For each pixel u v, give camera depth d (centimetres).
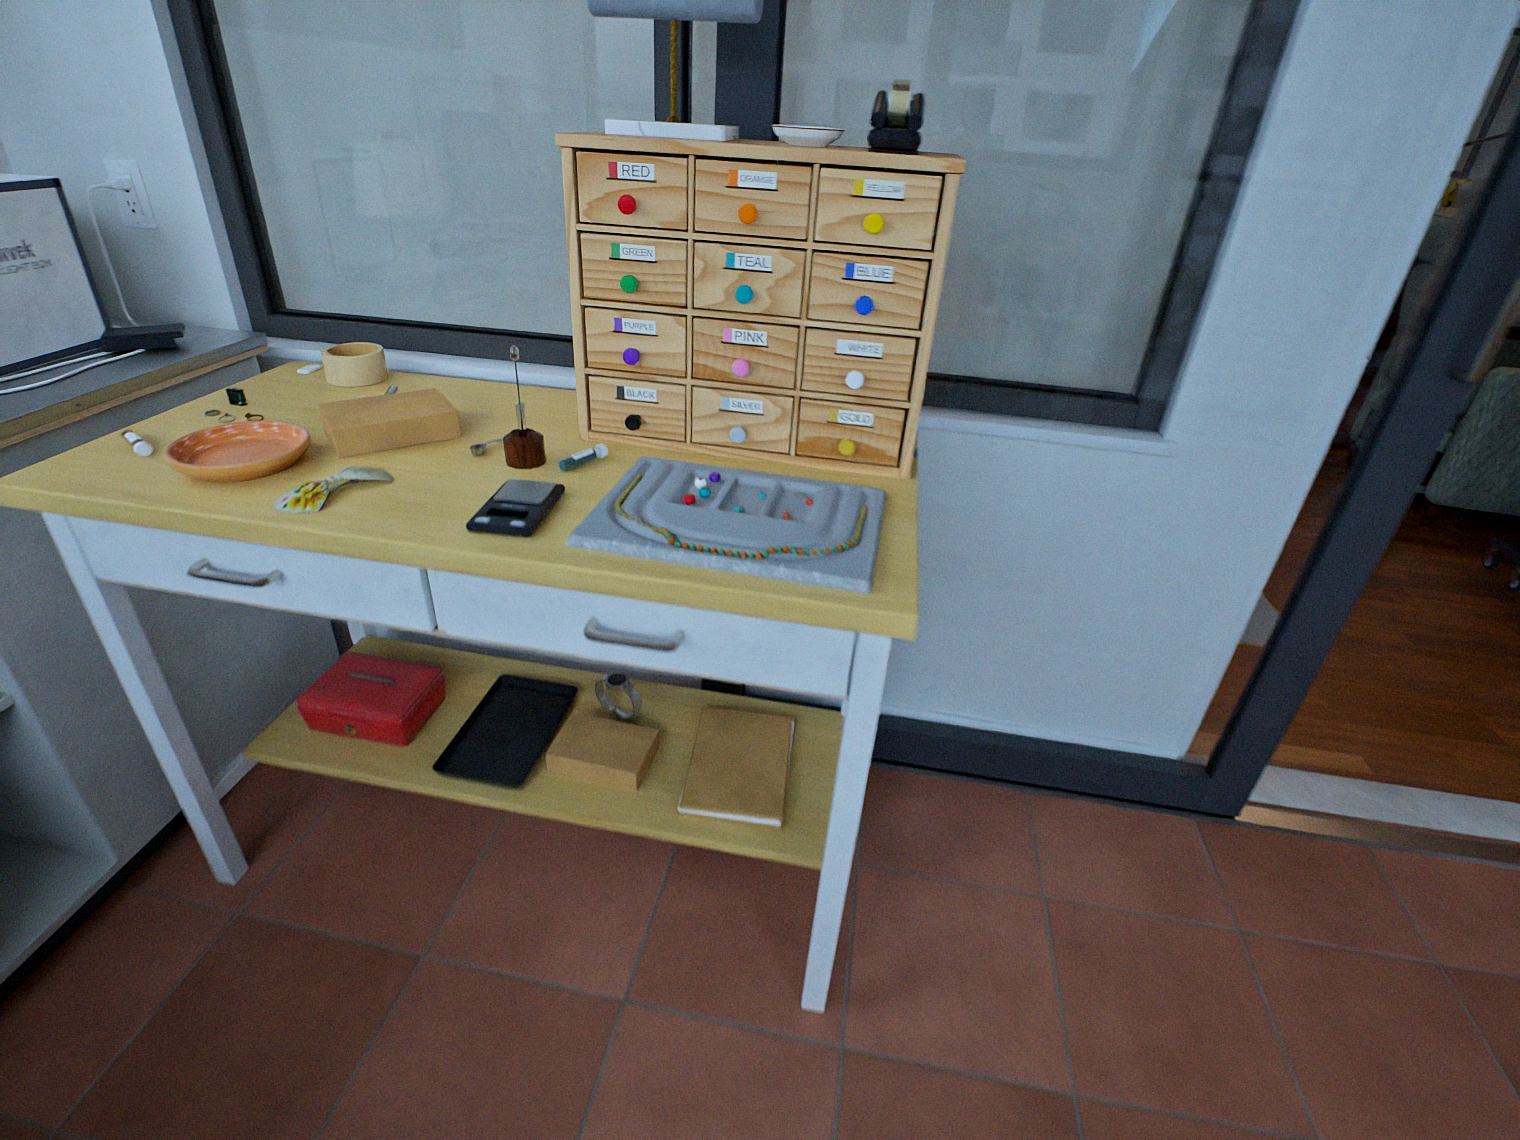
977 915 132.4
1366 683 195.9
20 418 96.1
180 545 91.6
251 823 140.6
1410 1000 122.1
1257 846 148.3
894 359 95.1
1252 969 126.0
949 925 130.5
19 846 123.1
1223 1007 120.0
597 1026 113.0
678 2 86.4
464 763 128.2
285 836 138.6
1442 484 271.4
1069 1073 110.6
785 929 128.3
